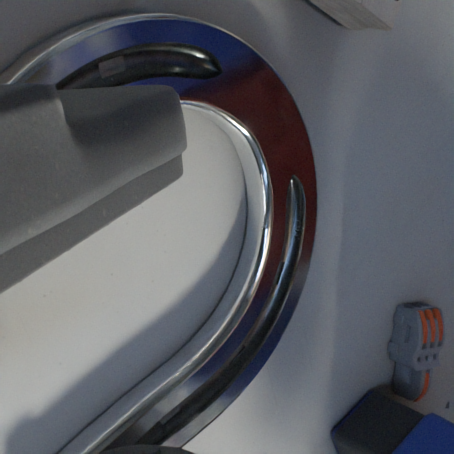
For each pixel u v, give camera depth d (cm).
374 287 29.7
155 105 8.7
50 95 6.4
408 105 28.7
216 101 21.4
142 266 22.2
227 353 23.8
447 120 30.5
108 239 21.3
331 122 26.1
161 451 11.7
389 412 29.5
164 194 22.2
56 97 6.5
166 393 22.5
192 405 23.8
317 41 24.9
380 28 23.9
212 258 23.9
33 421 20.9
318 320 27.9
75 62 18.3
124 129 7.9
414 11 27.7
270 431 27.5
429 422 28.2
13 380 20.3
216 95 21.3
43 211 6.2
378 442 28.5
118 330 22.1
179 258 23.1
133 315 22.4
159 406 22.4
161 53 20.4
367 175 28.0
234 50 21.4
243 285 24.1
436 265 32.2
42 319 20.4
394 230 29.8
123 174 7.8
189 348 23.6
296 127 23.6
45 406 21.1
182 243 23.0
